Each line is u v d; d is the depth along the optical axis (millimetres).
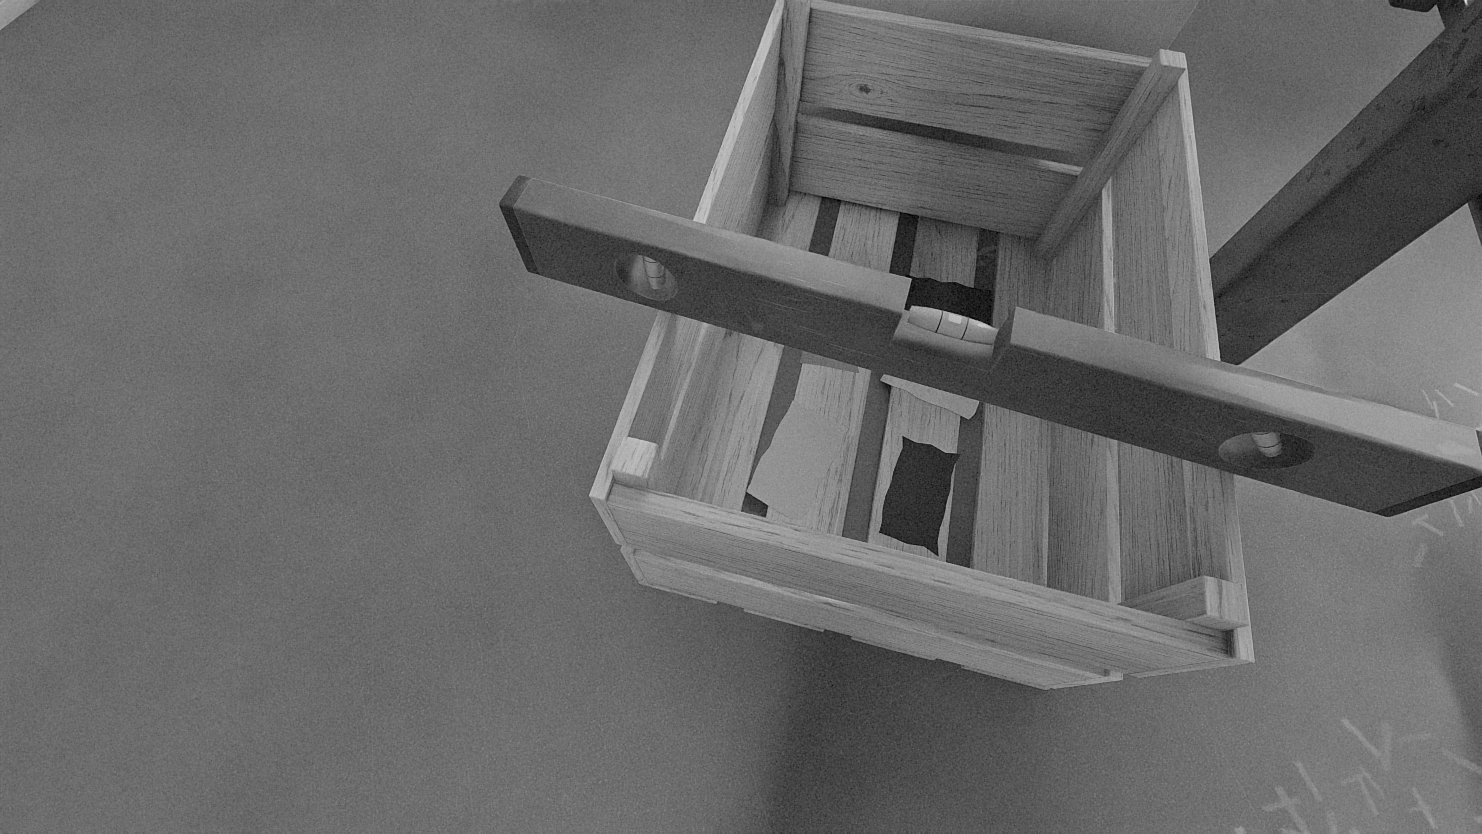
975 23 494
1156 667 316
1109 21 467
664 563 386
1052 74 477
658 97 716
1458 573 492
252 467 505
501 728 426
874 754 425
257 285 584
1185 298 372
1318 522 508
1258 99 743
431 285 590
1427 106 311
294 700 430
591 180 655
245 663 440
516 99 708
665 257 301
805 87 535
